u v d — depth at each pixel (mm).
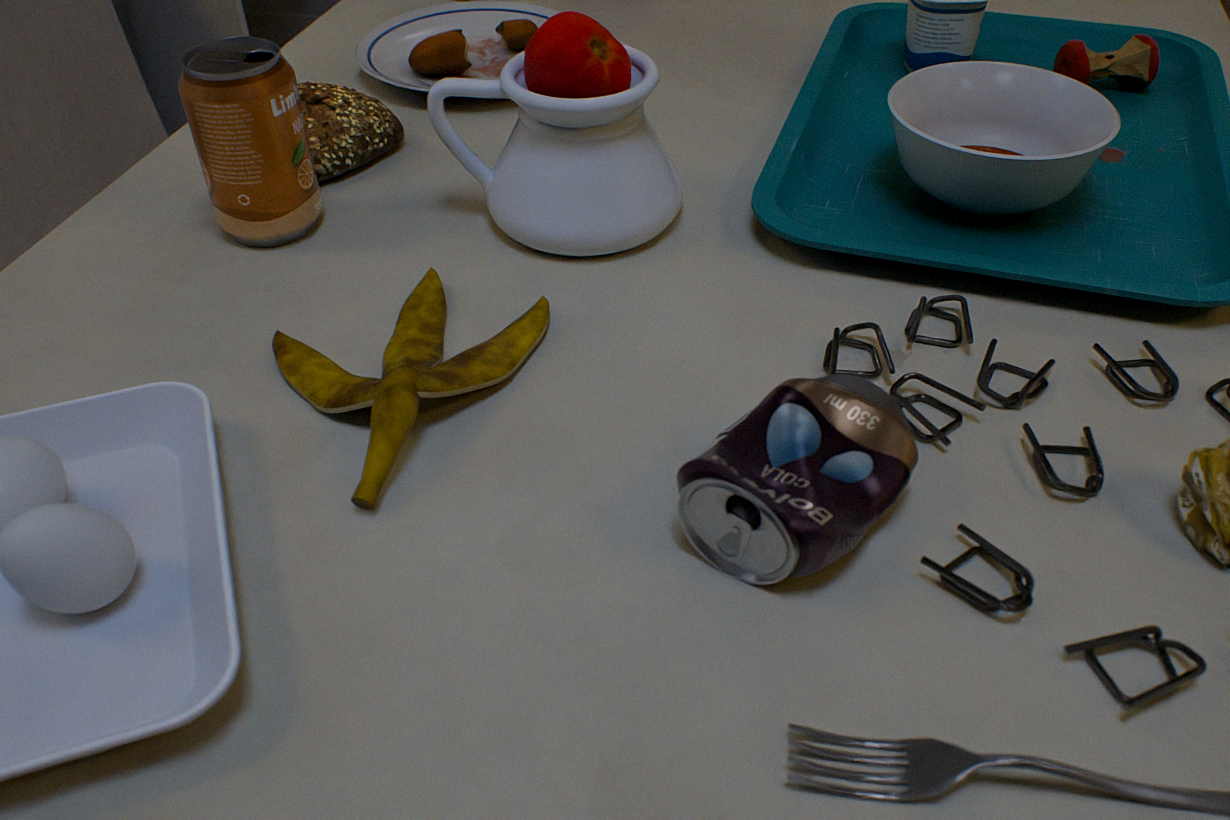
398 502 505
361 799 389
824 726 410
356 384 546
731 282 643
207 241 686
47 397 567
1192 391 560
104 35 1052
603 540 485
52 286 648
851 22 903
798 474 454
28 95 988
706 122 808
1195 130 767
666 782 393
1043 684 423
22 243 995
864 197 711
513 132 664
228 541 487
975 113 734
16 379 579
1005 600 451
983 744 403
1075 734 406
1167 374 555
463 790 391
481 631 447
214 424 549
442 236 687
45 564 420
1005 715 413
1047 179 634
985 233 675
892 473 476
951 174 647
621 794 390
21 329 614
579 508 500
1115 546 478
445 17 939
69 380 578
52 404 563
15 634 444
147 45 1993
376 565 475
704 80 867
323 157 728
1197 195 702
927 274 647
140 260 669
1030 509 497
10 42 961
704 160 762
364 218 705
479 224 698
